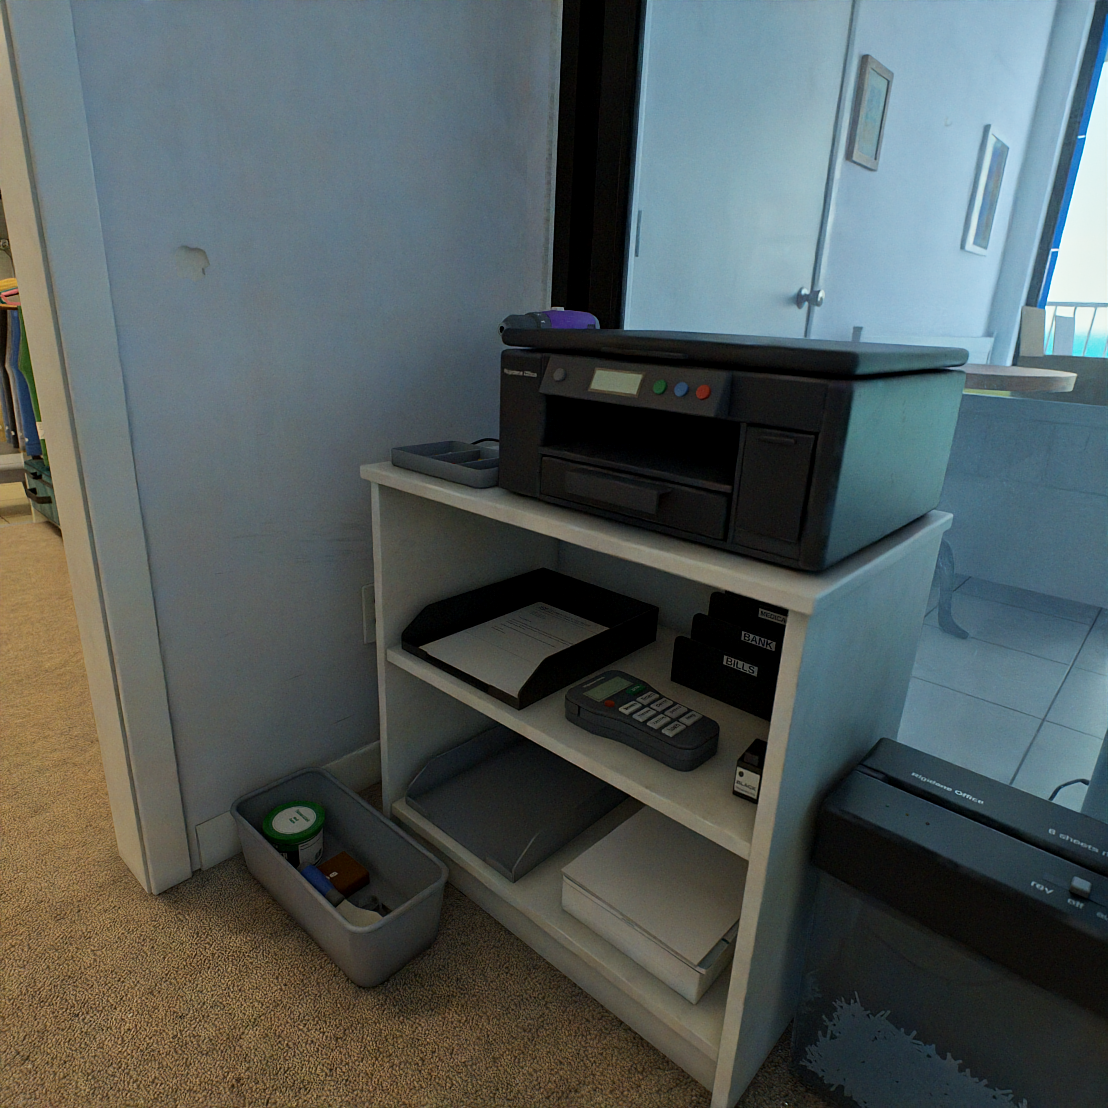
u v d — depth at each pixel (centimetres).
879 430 67.5
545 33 124.8
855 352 60.2
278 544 114.8
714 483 70.7
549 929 99.8
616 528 79.2
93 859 119.3
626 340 74.1
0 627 198.8
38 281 86.4
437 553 116.0
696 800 80.7
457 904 113.6
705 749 86.7
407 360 124.4
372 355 119.1
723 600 108.4
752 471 67.7
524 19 125.2
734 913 93.9
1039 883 67.4
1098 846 72.6
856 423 62.7
